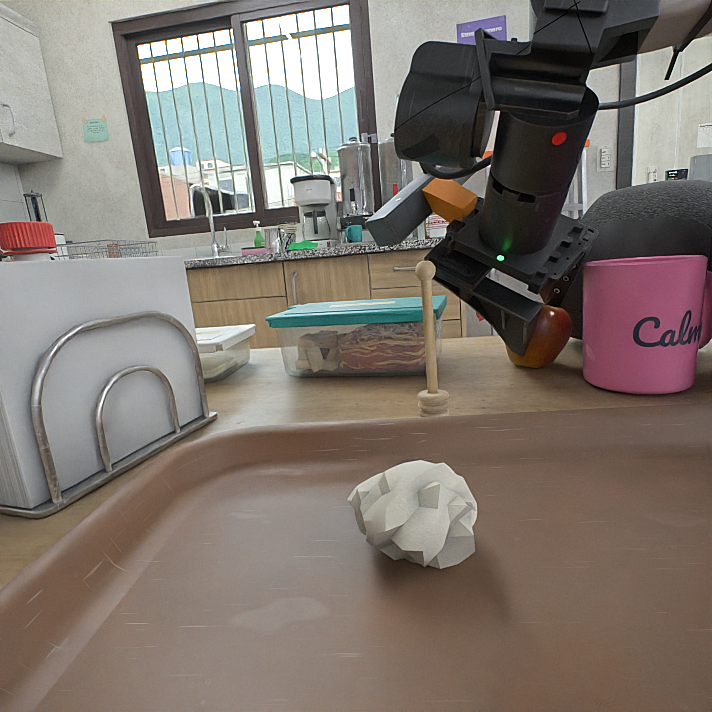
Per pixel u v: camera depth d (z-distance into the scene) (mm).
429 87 291
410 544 151
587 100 276
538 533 179
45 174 2475
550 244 353
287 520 203
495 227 340
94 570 169
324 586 160
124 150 2381
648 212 395
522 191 304
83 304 259
